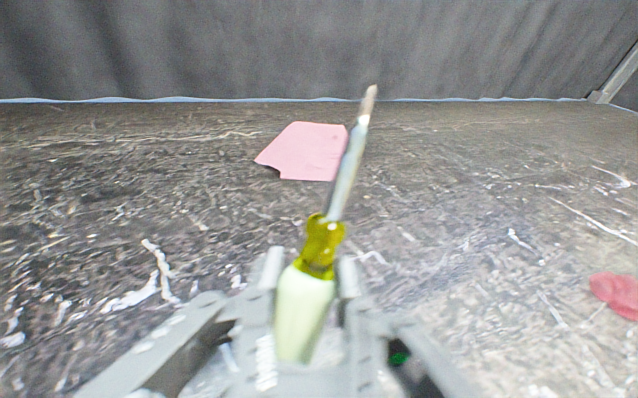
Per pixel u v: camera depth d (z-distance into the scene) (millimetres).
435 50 642
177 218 272
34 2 361
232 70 506
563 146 582
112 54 433
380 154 440
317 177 360
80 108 426
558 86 897
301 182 350
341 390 83
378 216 317
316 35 519
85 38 412
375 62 609
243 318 102
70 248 230
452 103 727
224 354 182
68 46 404
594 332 234
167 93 502
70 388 158
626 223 376
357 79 605
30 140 342
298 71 554
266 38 498
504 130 612
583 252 315
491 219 342
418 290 243
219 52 480
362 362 87
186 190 307
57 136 357
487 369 197
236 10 451
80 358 170
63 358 169
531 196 399
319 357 189
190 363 103
